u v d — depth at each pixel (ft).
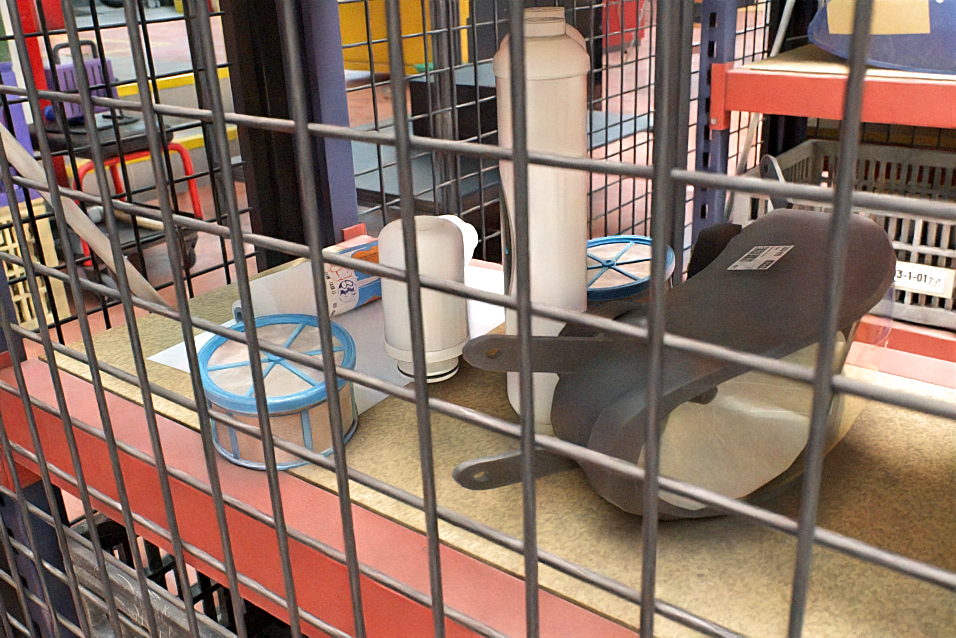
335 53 3.064
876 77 4.999
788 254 1.768
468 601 1.481
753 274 1.692
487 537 1.181
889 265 1.717
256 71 3.147
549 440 1.062
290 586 1.508
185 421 2.077
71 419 1.865
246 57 3.096
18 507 2.510
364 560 1.590
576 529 1.642
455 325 2.139
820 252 1.773
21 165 2.391
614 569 1.536
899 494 1.698
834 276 0.770
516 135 0.924
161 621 2.286
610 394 1.469
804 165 6.539
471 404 2.093
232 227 1.274
